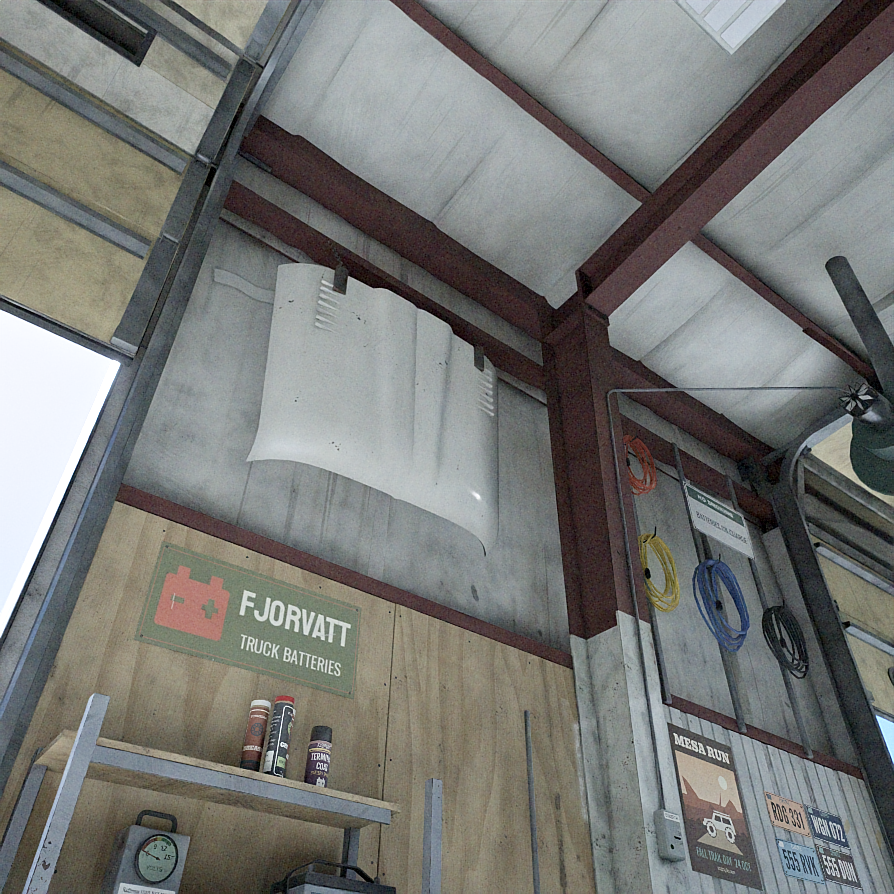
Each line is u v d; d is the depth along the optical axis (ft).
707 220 13.749
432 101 13.602
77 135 10.133
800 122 12.601
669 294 16.549
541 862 8.948
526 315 16.259
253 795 6.326
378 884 6.276
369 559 10.490
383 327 11.263
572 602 11.706
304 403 9.743
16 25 10.347
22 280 8.444
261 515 9.749
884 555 21.935
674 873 8.933
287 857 7.234
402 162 14.350
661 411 18.432
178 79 11.451
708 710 12.455
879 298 16.806
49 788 6.378
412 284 14.675
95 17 12.129
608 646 11.043
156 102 11.206
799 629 14.989
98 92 10.777
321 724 8.140
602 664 10.997
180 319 9.890
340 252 12.877
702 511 15.772
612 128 14.081
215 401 10.199
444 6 12.634
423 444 10.359
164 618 7.692
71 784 5.024
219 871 6.824
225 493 9.555
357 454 9.739
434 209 15.127
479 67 12.735
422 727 8.902
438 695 9.283
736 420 19.435
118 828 6.526
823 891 11.841
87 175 9.864
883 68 13.416
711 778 11.597
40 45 10.467
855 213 15.333
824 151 14.261
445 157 14.339
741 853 11.132
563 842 9.291
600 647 11.163
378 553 10.665
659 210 14.576
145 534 8.048
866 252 15.930
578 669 10.994
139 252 9.654
